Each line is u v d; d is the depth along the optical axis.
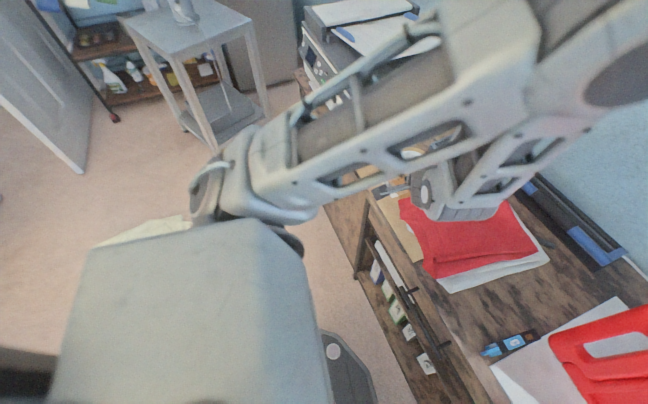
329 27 0.905
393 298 1.210
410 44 0.204
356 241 1.123
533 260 0.647
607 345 0.559
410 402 1.110
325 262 1.445
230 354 0.197
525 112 0.174
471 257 0.651
